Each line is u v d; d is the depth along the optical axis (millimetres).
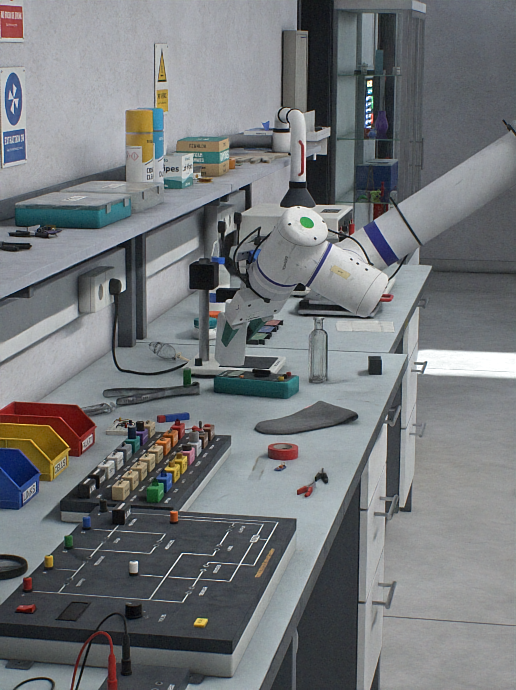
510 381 7703
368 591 3496
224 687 1843
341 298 2997
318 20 7619
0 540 2383
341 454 2899
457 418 6928
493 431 6698
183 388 3365
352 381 3531
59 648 1903
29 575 2081
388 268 5333
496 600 4652
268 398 3355
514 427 6771
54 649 1904
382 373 3619
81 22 3544
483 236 11369
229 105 5267
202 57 4818
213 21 4956
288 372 3407
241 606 1972
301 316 4375
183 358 3740
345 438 3017
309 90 7708
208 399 3341
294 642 2443
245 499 2607
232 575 2087
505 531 5315
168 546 2206
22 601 1984
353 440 3002
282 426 3066
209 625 1907
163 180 3632
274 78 6131
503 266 11377
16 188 3149
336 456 2884
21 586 2039
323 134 6447
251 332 3234
